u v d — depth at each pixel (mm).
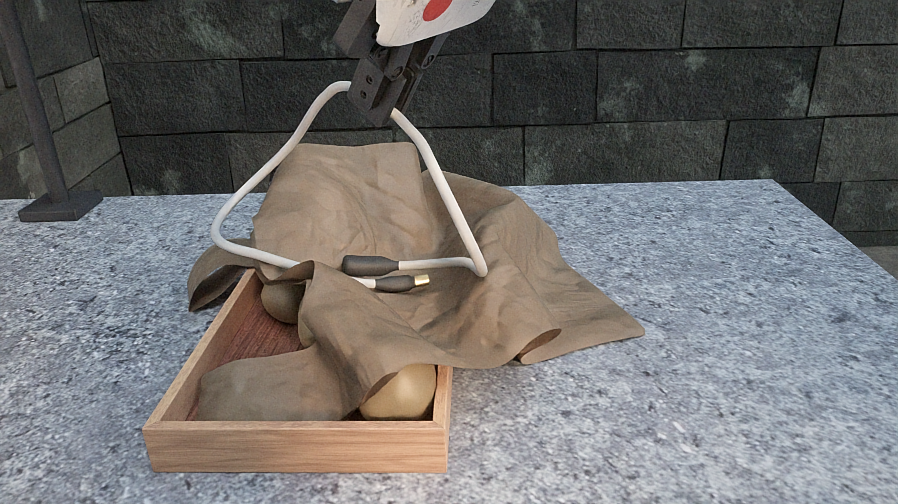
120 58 2167
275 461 375
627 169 2319
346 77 2189
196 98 2218
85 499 364
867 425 401
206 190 2349
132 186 2344
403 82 416
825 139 2276
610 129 2260
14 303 559
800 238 631
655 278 569
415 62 427
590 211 701
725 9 2101
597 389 438
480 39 2139
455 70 2178
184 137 2270
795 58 2165
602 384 442
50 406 436
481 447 392
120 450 398
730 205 706
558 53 2156
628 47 2147
